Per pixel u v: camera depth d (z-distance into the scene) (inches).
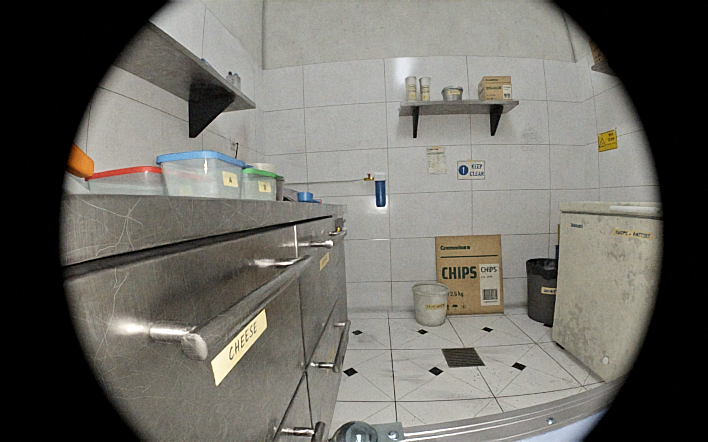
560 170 76.72
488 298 78.68
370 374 52.48
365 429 6.87
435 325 72.29
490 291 78.77
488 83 68.89
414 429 7.20
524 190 78.24
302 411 21.51
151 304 7.42
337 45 77.31
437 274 80.29
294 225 22.32
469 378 49.03
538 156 76.81
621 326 36.97
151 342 7.26
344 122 79.78
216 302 10.88
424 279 83.29
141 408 6.39
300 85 79.41
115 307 6.12
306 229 25.34
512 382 46.33
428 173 79.69
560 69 73.15
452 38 74.74
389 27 75.65
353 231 83.18
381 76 77.54
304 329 23.56
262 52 78.74
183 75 36.04
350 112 79.34
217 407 10.19
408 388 47.54
